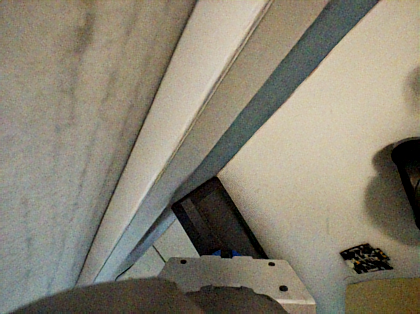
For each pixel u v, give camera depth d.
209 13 0.125
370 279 0.292
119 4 0.101
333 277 0.322
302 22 0.161
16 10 0.081
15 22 0.083
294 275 0.182
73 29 0.095
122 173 0.243
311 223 0.316
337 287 0.323
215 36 0.128
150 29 0.124
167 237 0.557
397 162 0.217
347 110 0.246
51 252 0.285
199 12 0.129
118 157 0.214
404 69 0.211
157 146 0.191
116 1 0.099
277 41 0.157
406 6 0.204
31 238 0.217
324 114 0.262
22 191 0.154
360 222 0.276
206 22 0.128
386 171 0.243
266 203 0.350
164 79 0.161
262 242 0.380
